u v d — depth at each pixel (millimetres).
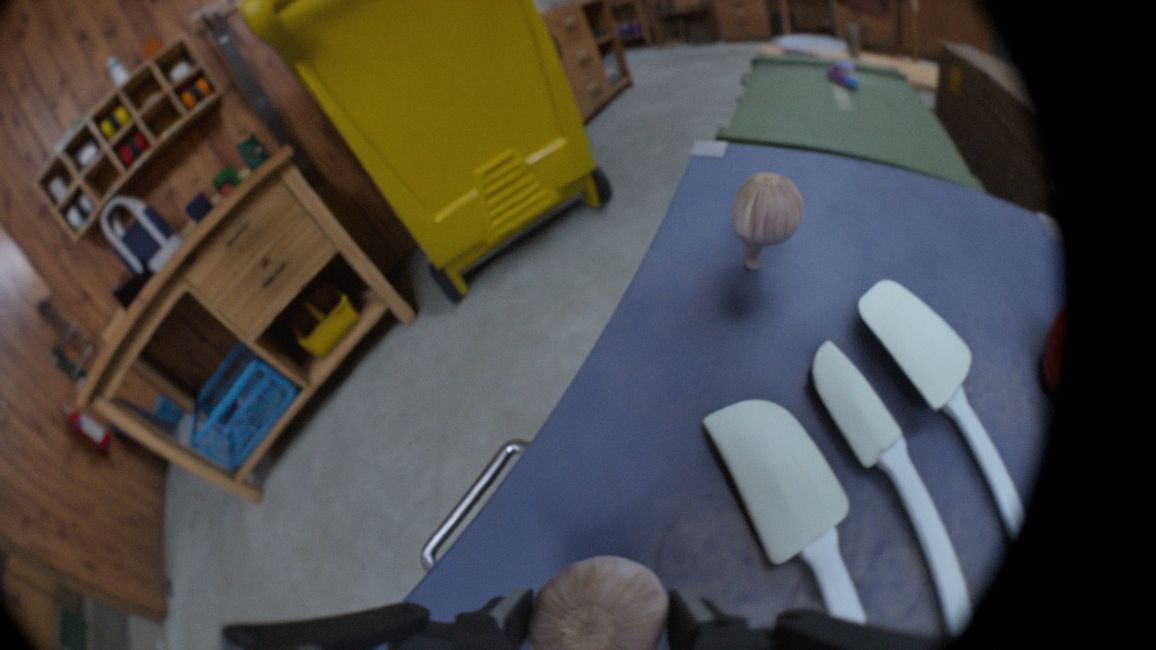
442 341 1271
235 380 1368
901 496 60
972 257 75
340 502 937
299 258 1055
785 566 84
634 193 1364
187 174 1021
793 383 139
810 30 1899
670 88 2085
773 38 2226
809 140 363
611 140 1825
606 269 1138
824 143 341
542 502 170
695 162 317
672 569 113
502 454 239
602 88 2060
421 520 794
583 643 63
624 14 3436
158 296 734
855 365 120
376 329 1542
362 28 723
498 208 1169
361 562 752
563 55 1726
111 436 1219
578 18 1733
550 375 955
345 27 703
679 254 246
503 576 146
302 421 1322
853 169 194
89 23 397
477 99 967
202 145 1032
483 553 160
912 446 71
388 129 922
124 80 604
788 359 149
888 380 100
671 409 172
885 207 154
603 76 2041
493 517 175
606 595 73
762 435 127
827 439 109
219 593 774
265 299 1000
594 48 1907
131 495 1155
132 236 807
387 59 803
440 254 1201
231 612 696
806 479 99
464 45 854
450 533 213
